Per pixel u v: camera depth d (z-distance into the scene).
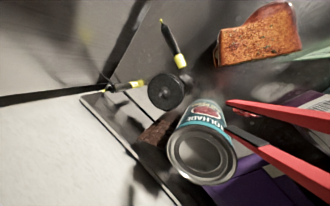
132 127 0.408
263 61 0.261
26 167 0.228
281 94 0.266
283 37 0.208
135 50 0.354
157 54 0.334
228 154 0.170
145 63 0.354
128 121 0.415
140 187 0.326
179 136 0.189
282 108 0.078
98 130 0.358
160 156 0.401
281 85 0.262
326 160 0.271
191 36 0.294
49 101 0.331
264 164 0.215
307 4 0.222
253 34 0.219
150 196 0.328
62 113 0.329
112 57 0.376
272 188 0.218
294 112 0.070
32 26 0.197
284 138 0.286
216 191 0.258
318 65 0.237
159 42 0.324
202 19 0.278
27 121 0.274
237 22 0.259
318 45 0.230
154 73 0.352
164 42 0.320
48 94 0.342
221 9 0.263
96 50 0.315
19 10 0.175
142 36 0.336
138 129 0.419
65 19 0.221
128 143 0.356
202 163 0.188
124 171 0.327
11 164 0.220
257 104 0.092
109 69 0.409
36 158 0.244
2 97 0.276
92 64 0.339
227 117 0.315
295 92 0.258
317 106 0.204
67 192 0.239
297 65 0.246
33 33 0.204
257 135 0.302
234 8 0.255
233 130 0.113
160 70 0.343
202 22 0.280
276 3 0.202
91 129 0.347
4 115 0.258
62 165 0.259
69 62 0.286
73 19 0.229
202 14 0.276
